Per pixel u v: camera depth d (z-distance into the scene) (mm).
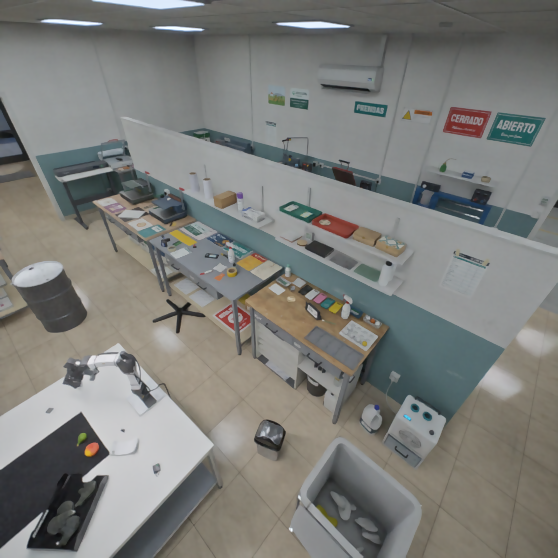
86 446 1825
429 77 3724
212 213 3668
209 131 7103
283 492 2294
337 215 2390
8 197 6506
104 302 3932
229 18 2730
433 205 4220
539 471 2462
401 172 4485
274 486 2323
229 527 2117
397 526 1750
